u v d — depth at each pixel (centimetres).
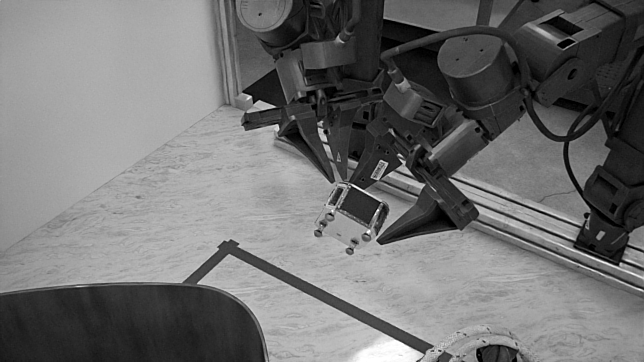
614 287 92.3
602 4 62.4
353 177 65.8
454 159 60.1
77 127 100.7
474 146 60.2
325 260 96.3
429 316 87.8
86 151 104.2
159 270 94.4
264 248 98.3
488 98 56.8
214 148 119.7
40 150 96.1
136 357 54.5
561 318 87.6
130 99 108.5
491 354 74.2
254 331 47.4
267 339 84.5
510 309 88.9
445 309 88.8
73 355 53.7
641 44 63.2
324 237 100.3
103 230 101.3
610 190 83.9
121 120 108.5
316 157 66.5
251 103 130.7
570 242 94.1
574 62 58.1
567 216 98.8
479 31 49.6
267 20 59.4
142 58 107.3
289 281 92.8
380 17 94.4
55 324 51.3
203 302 50.3
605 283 92.9
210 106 128.6
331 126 67.2
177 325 52.1
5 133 89.8
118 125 108.3
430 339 84.6
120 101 106.7
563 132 267.1
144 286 49.6
